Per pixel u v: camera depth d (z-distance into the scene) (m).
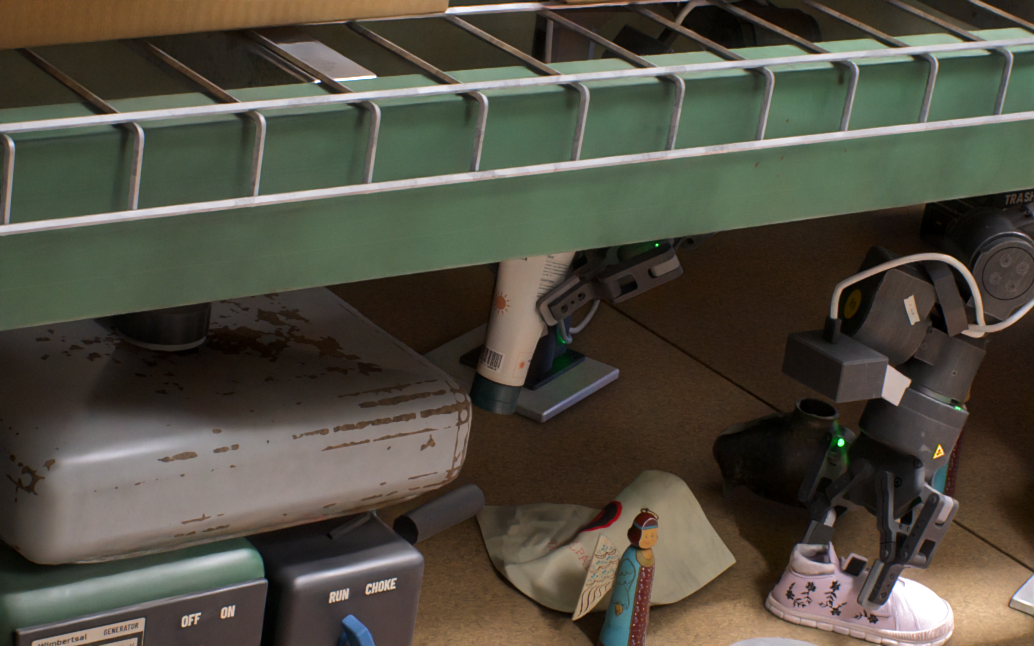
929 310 1.942
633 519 2.024
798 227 2.843
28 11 1.176
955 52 1.467
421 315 2.449
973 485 2.288
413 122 1.230
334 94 1.222
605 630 1.907
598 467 2.204
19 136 1.104
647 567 1.882
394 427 1.535
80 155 1.121
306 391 1.524
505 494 2.129
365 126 1.213
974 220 1.955
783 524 2.158
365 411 1.524
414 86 1.252
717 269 2.685
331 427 1.507
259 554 1.518
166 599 1.464
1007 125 1.510
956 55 1.462
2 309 1.127
